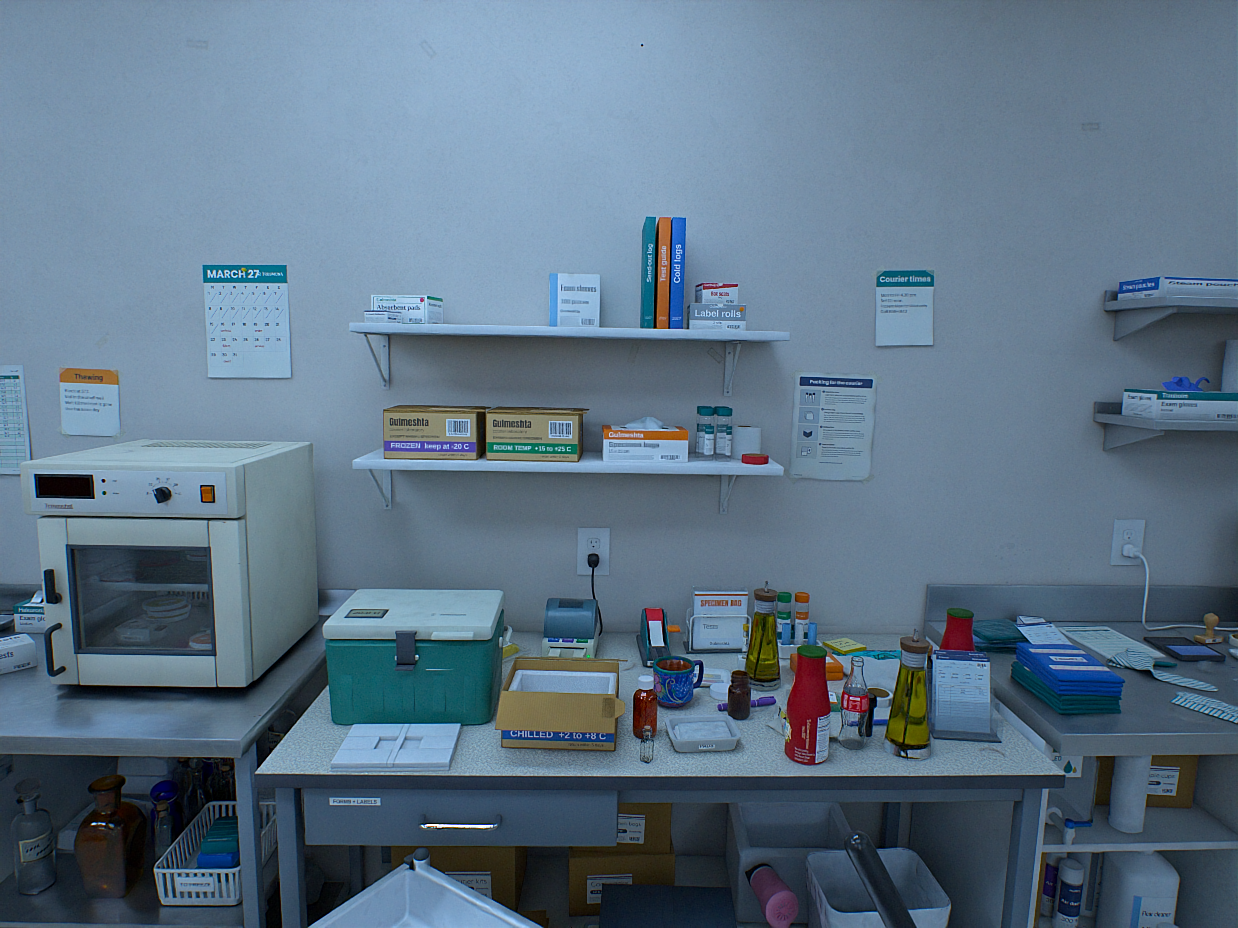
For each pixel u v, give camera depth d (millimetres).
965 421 2042
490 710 1555
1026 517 2081
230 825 1627
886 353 2012
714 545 2063
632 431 1830
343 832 1382
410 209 1929
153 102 1877
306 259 1936
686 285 1974
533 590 2063
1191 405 1856
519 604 2067
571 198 1938
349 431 1995
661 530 2054
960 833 1866
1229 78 1949
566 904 1943
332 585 2045
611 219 1947
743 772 1388
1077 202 1978
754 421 2024
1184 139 1966
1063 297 2008
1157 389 2047
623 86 1907
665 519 2050
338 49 1875
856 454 2042
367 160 1911
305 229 1927
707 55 1904
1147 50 1934
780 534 2065
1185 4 1923
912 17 1907
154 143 1889
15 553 2007
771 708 1645
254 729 1439
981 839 1762
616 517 2045
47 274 1920
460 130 1909
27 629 1859
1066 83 1939
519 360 1985
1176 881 1850
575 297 1862
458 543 2041
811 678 1405
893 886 828
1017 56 1927
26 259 1914
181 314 1944
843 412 2027
